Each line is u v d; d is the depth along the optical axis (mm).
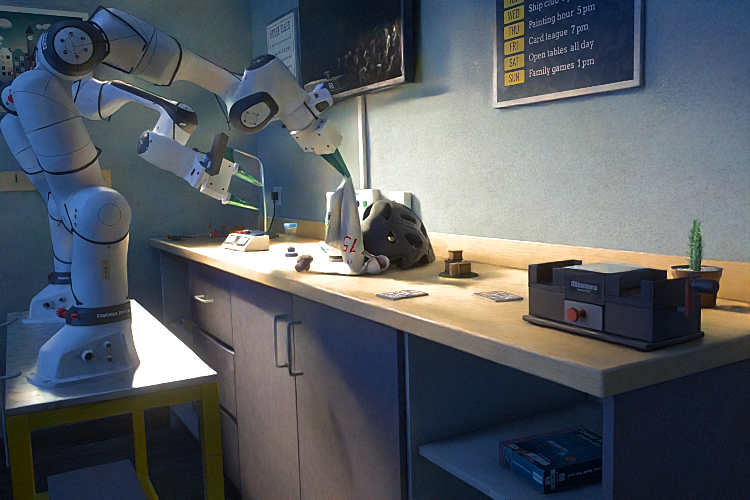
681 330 912
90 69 1304
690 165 1286
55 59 1259
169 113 1878
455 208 1938
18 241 2788
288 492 1827
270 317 1839
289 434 1786
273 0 2961
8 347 1651
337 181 2568
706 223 1267
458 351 1332
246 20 3199
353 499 1484
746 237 1202
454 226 1949
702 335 937
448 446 1292
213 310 2311
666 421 910
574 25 1484
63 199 1391
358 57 2212
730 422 987
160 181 3057
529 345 937
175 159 1846
